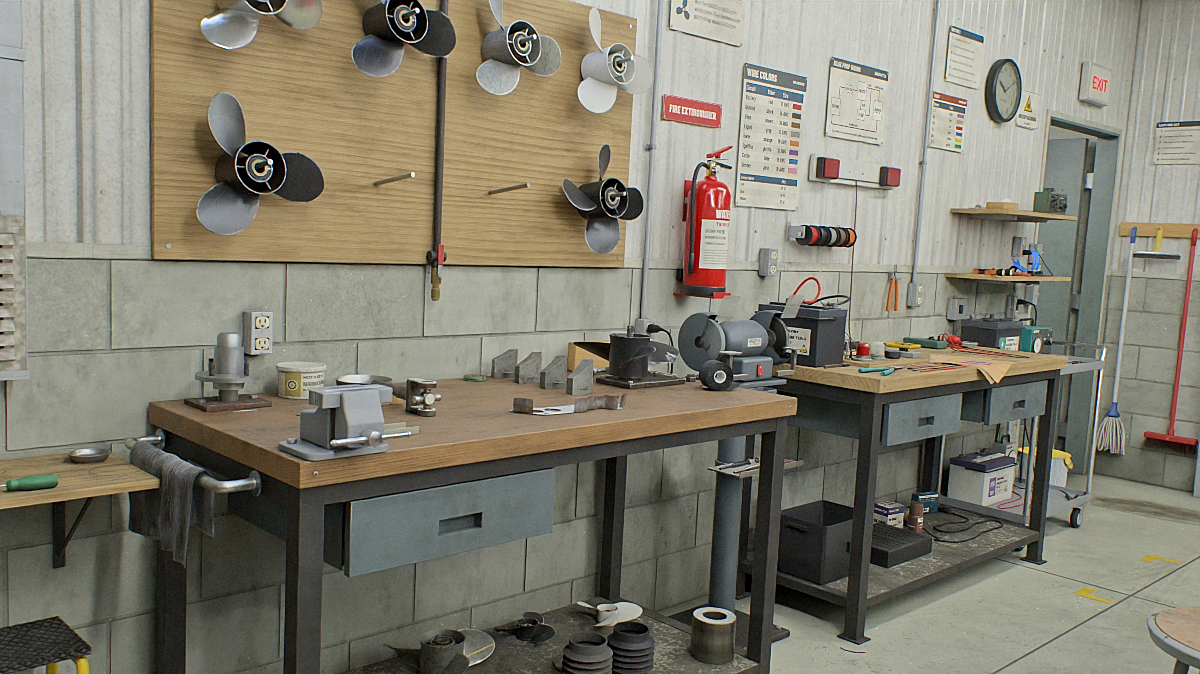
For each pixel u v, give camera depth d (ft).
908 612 12.317
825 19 12.890
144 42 7.309
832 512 12.765
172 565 7.577
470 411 7.793
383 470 6.304
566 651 8.566
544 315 10.186
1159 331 19.793
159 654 7.679
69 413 7.226
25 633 6.642
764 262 12.431
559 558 10.717
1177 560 15.063
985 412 13.046
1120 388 20.341
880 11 13.720
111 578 7.559
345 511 6.418
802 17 12.529
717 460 11.145
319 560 6.142
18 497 6.097
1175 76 19.450
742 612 11.797
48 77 6.908
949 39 14.993
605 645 8.543
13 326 6.618
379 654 9.279
